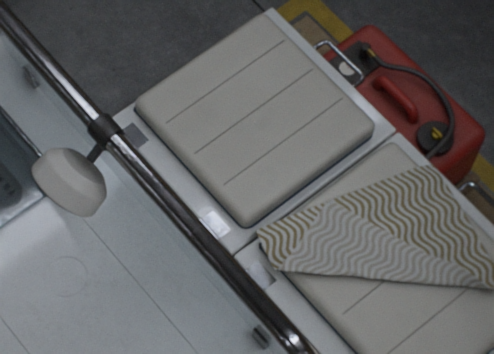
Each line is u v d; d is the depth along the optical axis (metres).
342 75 2.403
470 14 2.952
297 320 1.997
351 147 2.103
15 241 1.497
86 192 1.297
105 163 1.542
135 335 1.442
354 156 2.128
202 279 1.472
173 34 2.936
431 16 2.951
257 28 2.192
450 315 1.951
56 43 2.928
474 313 1.952
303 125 2.104
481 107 2.840
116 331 1.445
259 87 2.138
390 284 1.975
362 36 2.449
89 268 1.480
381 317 1.950
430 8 2.961
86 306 1.459
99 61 2.905
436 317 1.949
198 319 1.450
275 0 2.976
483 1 2.969
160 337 1.441
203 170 2.070
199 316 1.452
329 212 2.029
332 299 1.964
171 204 1.248
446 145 2.318
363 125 2.103
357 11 2.959
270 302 1.202
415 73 2.368
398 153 2.079
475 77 2.875
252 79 2.145
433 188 2.048
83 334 1.444
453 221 2.020
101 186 1.318
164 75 2.886
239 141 2.092
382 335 1.937
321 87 2.137
